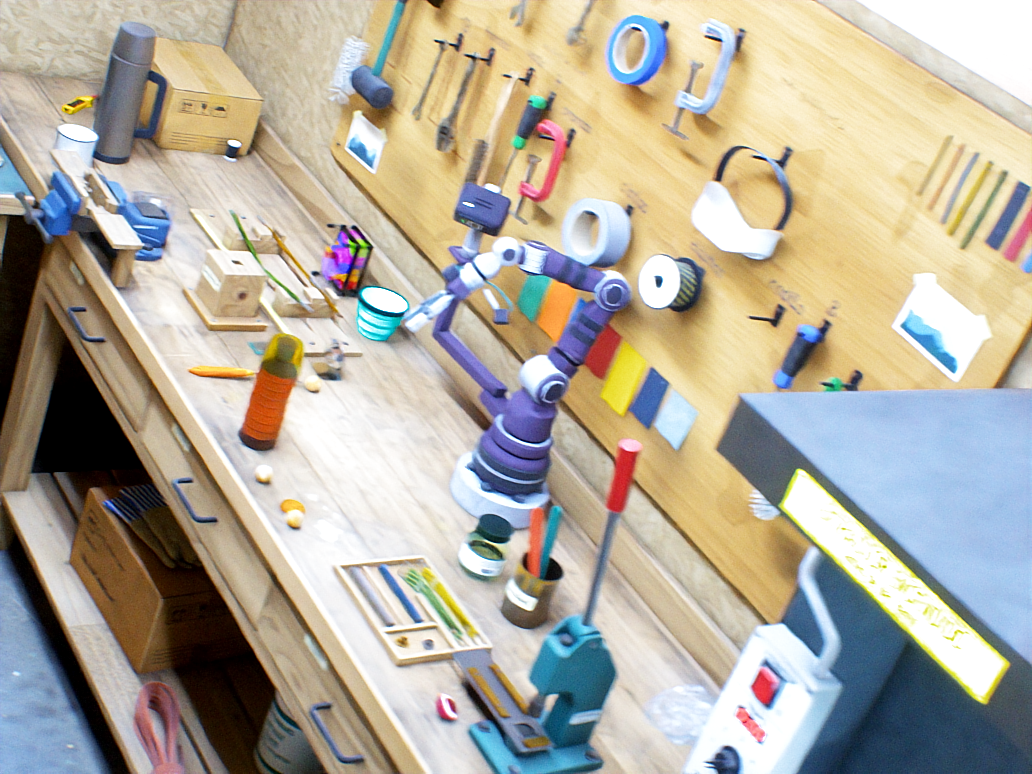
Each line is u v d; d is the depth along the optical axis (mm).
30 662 3413
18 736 3226
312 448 2791
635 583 2742
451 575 2603
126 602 3266
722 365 2574
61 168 3181
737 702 2087
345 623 2404
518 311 3005
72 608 3346
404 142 3316
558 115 2910
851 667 2249
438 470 2867
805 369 2433
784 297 2467
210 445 2705
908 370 2279
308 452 2775
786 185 2409
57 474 3722
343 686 2382
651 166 2710
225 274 2998
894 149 2299
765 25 2501
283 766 3080
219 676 3316
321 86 3625
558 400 2731
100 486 3737
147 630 3202
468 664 2345
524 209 2990
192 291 3099
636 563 2740
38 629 3507
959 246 2202
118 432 4249
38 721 3278
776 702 2032
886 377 2310
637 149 2738
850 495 1656
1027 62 2152
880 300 2319
